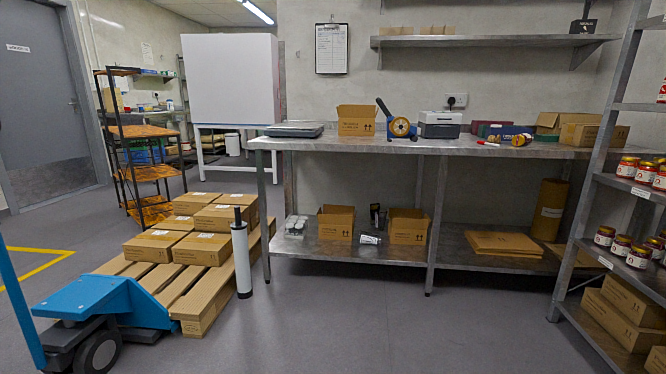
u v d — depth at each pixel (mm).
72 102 3436
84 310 1117
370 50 2003
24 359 1299
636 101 1596
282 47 2058
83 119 3569
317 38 1985
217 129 6573
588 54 1771
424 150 1457
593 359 1336
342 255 1761
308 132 1645
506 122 1873
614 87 1214
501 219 2250
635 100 1602
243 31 5968
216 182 3993
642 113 1558
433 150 1452
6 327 1475
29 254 2146
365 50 2006
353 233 2048
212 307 1503
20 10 2893
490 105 2021
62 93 3325
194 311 1396
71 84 3421
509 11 1848
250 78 3505
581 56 1830
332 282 1868
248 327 1495
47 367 1107
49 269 1966
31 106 3025
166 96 4869
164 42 4765
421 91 2044
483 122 1886
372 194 2306
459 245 1900
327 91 2112
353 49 2013
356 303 1680
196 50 3479
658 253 1195
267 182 4024
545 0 1810
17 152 2922
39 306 1133
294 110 2180
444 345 1402
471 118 2059
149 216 2675
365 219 2287
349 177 2286
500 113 2029
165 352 1343
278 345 1389
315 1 1952
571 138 1525
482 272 1997
